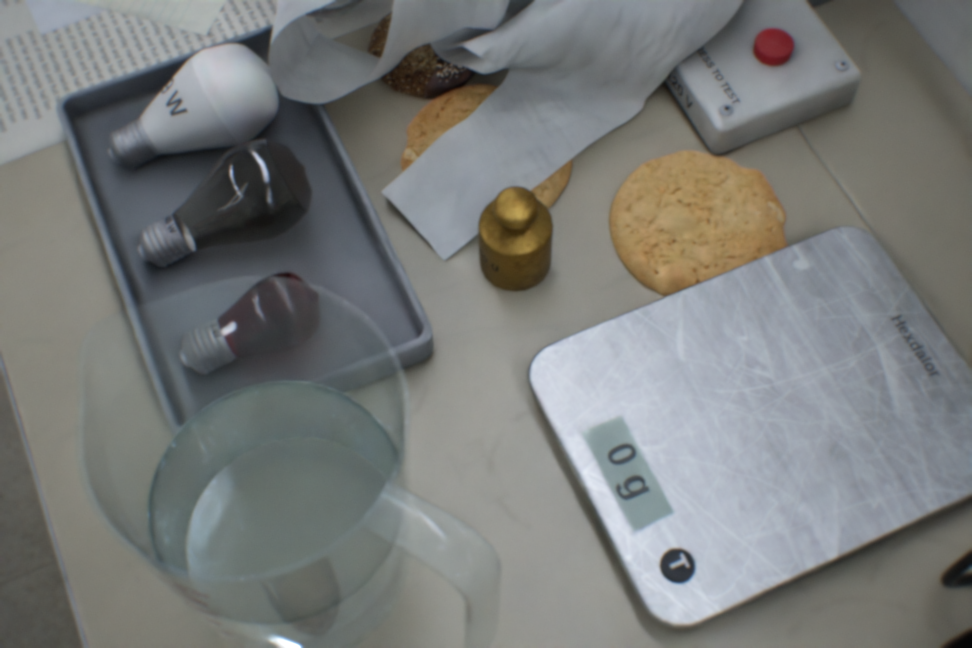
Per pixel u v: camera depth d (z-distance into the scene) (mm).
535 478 694
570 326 739
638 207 763
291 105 815
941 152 794
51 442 710
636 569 650
